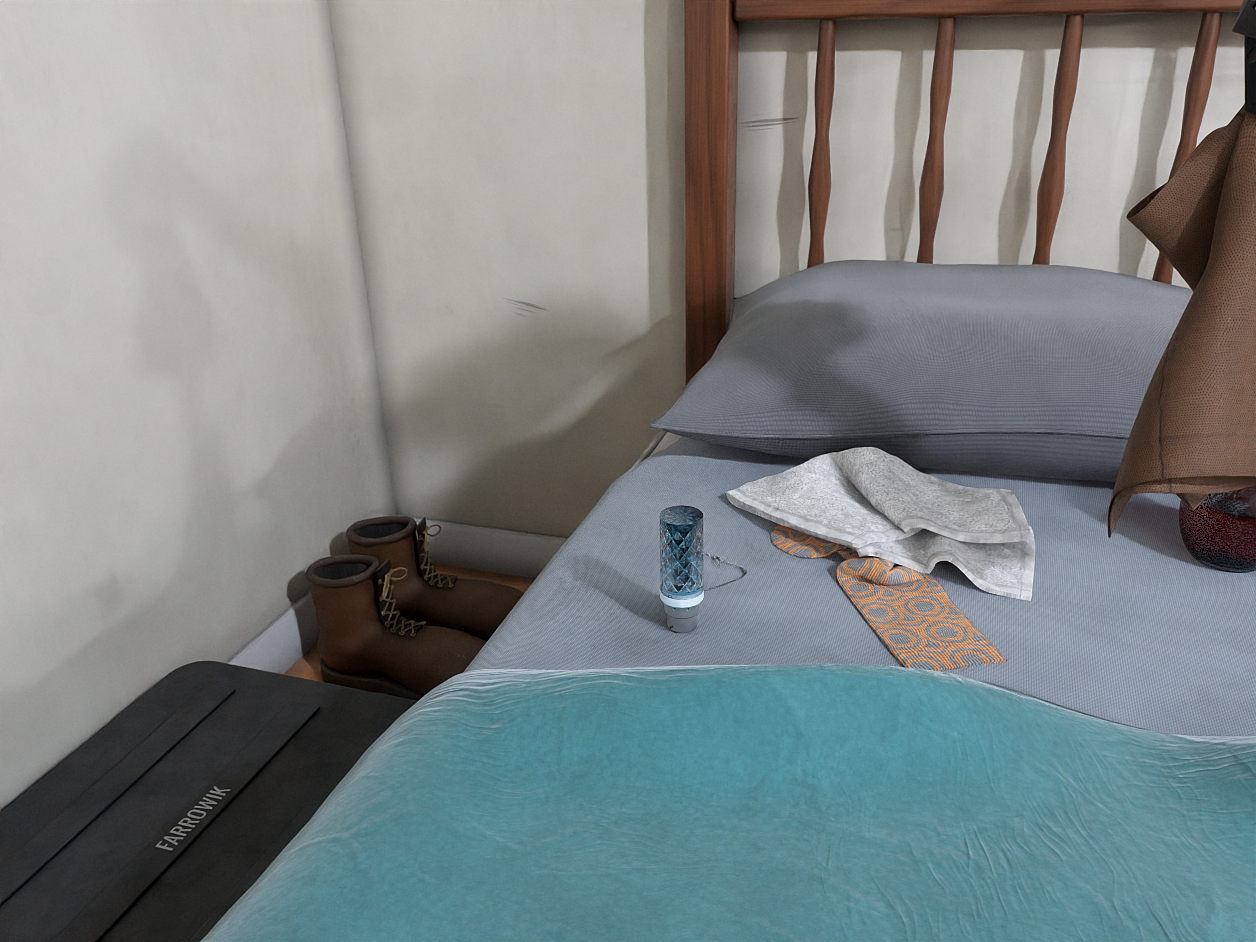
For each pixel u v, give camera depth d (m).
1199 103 1.232
